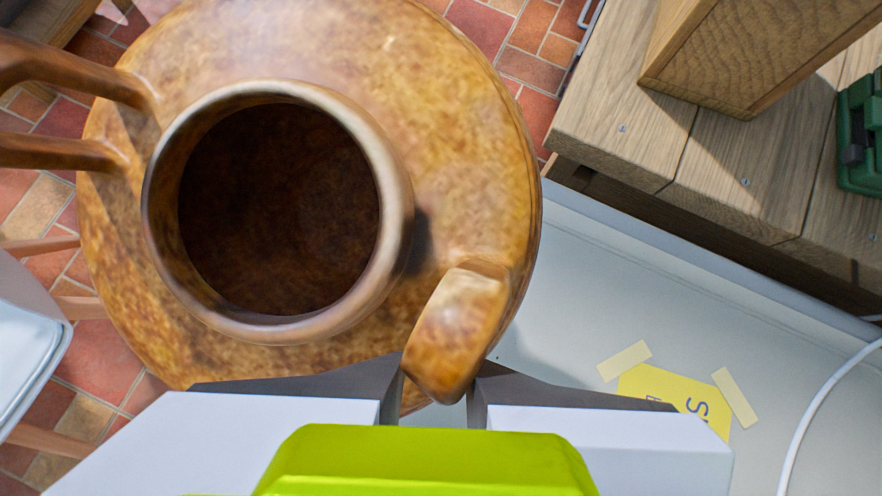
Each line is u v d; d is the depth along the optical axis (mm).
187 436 66
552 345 388
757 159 406
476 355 101
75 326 1170
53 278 1197
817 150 412
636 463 69
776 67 351
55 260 1210
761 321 404
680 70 386
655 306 402
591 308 398
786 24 316
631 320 397
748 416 381
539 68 1450
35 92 1272
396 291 158
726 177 400
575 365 385
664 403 87
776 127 416
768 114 419
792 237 396
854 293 449
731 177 400
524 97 1420
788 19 313
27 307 644
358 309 146
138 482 56
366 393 86
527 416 76
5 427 701
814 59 334
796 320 406
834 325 406
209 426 69
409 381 170
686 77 391
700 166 401
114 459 60
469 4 1499
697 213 426
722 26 335
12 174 1264
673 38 359
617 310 399
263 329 148
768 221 392
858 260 387
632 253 413
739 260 488
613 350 390
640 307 401
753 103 392
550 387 97
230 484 57
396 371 108
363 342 162
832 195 401
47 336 718
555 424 74
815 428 382
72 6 1282
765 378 391
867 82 395
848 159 383
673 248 416
